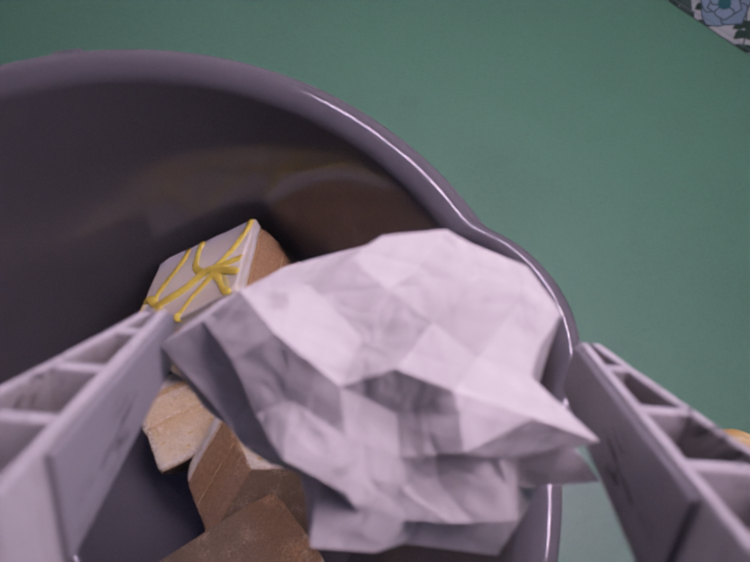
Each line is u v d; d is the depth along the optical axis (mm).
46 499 66
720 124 595
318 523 89
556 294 237
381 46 592
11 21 560
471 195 535
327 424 83
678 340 499
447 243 97
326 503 89
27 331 362
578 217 537
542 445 82
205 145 300
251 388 86
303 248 357
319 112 262
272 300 86
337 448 82
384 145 257
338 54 582
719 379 489
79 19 568
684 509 69
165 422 370
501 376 83
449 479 88
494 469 85
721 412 478
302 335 82
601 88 598
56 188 305
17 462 62
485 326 90
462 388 79
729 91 614
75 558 390
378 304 85
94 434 75
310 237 343
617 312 504
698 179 566
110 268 376
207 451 350
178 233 368
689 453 85
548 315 97
